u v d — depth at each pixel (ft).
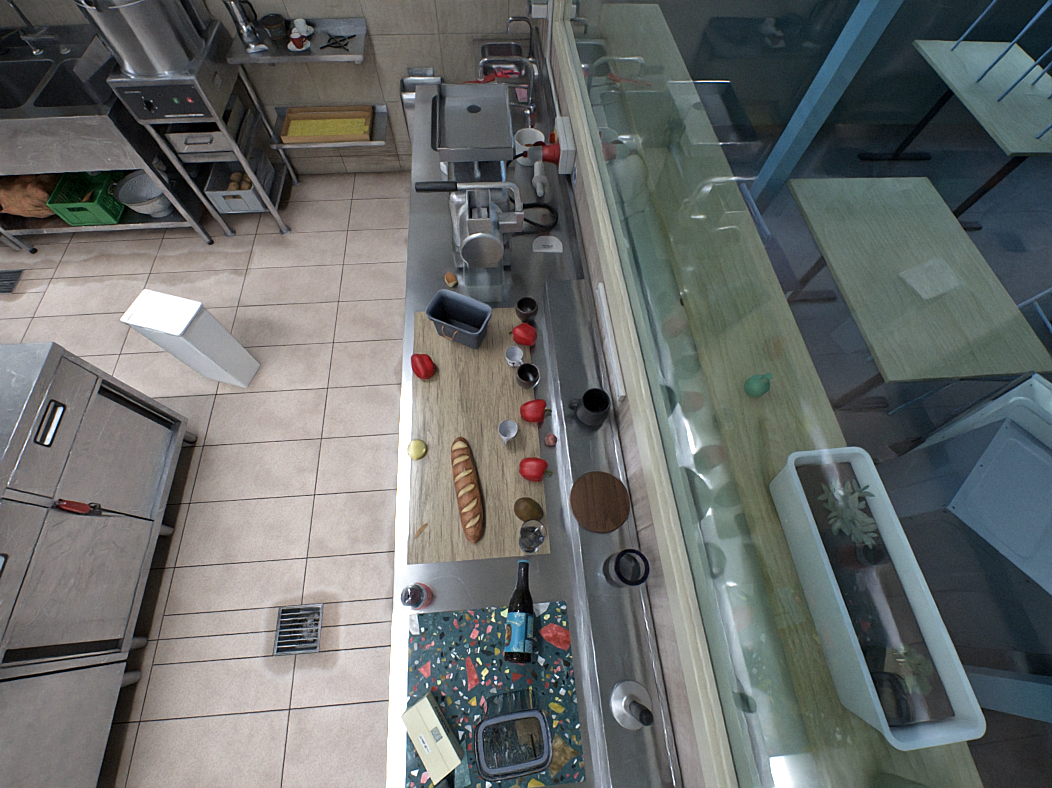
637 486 3.789
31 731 4.410
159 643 6.148
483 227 4.354
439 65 8.493
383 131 8.893
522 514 4.048
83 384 5.281
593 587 3.644
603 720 3.245
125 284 8.841
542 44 7.571
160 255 9.195
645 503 3.602
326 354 8.276
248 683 5.982
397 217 9.870
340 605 6.445
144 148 7.553
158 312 6.347
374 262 9.282
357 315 8.682
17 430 4.495
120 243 9.307
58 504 4.824
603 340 4.660
